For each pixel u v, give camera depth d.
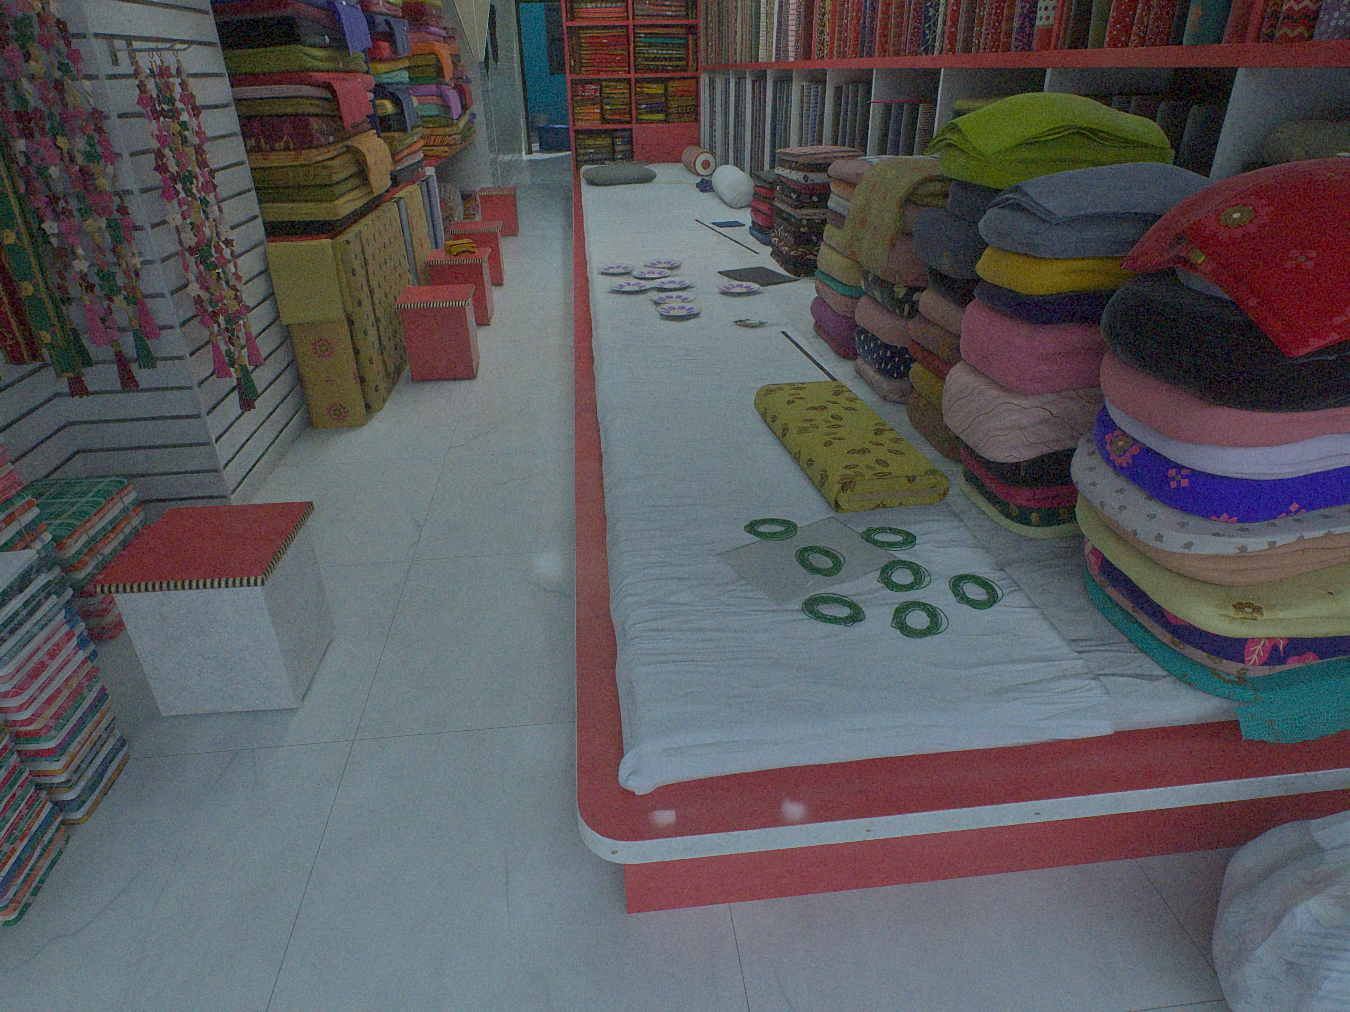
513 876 1.210
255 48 2.432
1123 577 1.174
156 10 1.940
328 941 1.123
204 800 1.347
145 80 1.782
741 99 5.577
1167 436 1.017
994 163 1.466
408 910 1.163
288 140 2.468
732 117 5.873
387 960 1.098
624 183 6.006
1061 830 1.166
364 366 2.803
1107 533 1.186
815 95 3.832
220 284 2.084
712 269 3.447
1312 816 1.213
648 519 1.544
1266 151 1.317
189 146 2.066
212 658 1.460
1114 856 1.207
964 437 1.471
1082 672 1.135
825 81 3.913
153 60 1.913
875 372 2.108
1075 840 1.179
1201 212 1.025
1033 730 1.081
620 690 1.175
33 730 1.214
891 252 1.881
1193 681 1.100
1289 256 0.892
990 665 1.150
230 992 1.062
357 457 2.546
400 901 1.176
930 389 1.757
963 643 1.196
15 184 1.570
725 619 1.259
